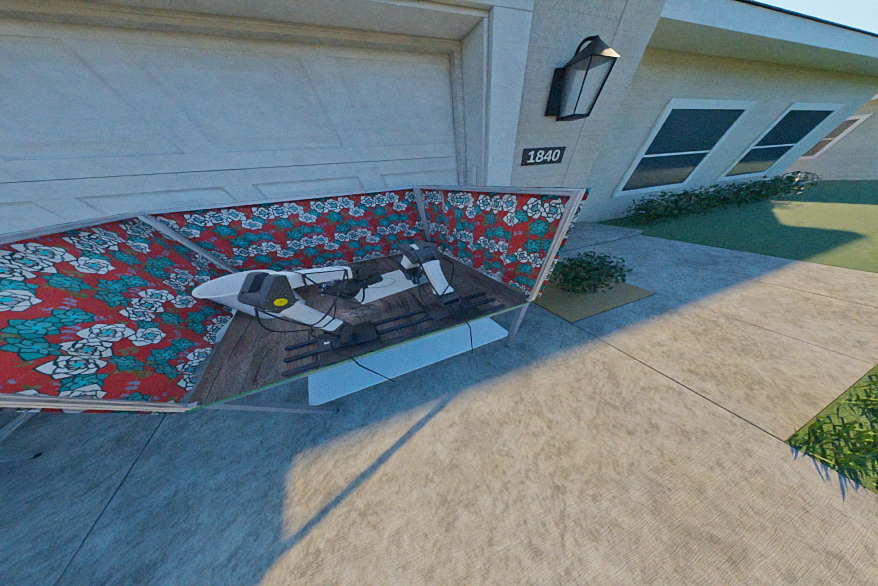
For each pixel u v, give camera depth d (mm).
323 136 930
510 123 969
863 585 584
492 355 1393
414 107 959
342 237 1291
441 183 1292
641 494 772
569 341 1454
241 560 700
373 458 928
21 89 616
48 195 791
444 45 811
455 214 1048
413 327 791
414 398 1164
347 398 1192
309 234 1196
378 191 1128
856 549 636
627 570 632
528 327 1609
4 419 1225
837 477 775
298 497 831
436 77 906
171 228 946
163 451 1013
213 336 814
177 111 741
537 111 991
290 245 1201
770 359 1224
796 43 2189
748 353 1270
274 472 908
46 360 418
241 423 1107
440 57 860
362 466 905
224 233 1036
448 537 713
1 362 376
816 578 599
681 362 1247
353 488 843
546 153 1175
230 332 843
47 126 677
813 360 1199
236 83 738
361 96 872
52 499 879
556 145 1165
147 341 602
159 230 920
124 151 775
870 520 683
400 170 1151
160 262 813
